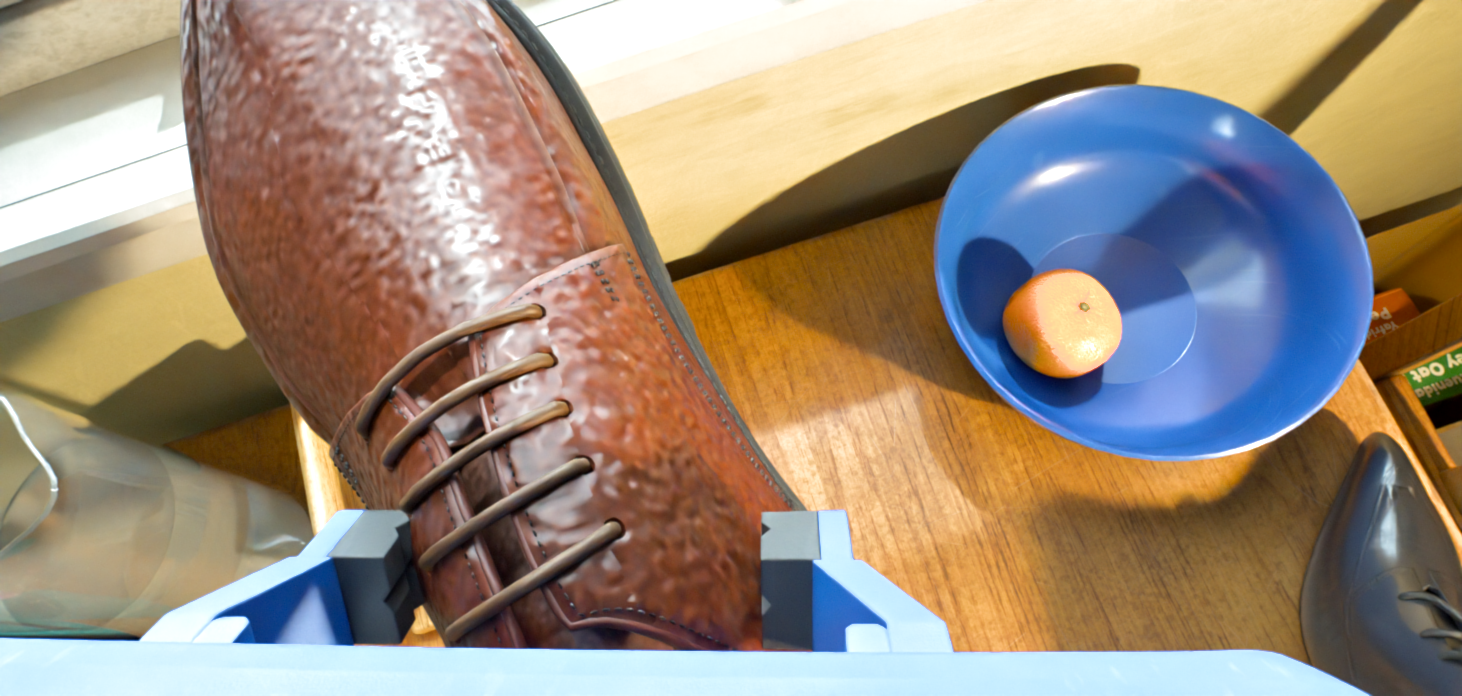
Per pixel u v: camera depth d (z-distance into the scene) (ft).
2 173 1.256
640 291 0.586
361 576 0.464
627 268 0.585
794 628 0.459
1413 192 2.987
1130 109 1.644
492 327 0.496
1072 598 1.553
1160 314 1.686
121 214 1.204
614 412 0.489
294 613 0.444
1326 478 1.558
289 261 0.568
